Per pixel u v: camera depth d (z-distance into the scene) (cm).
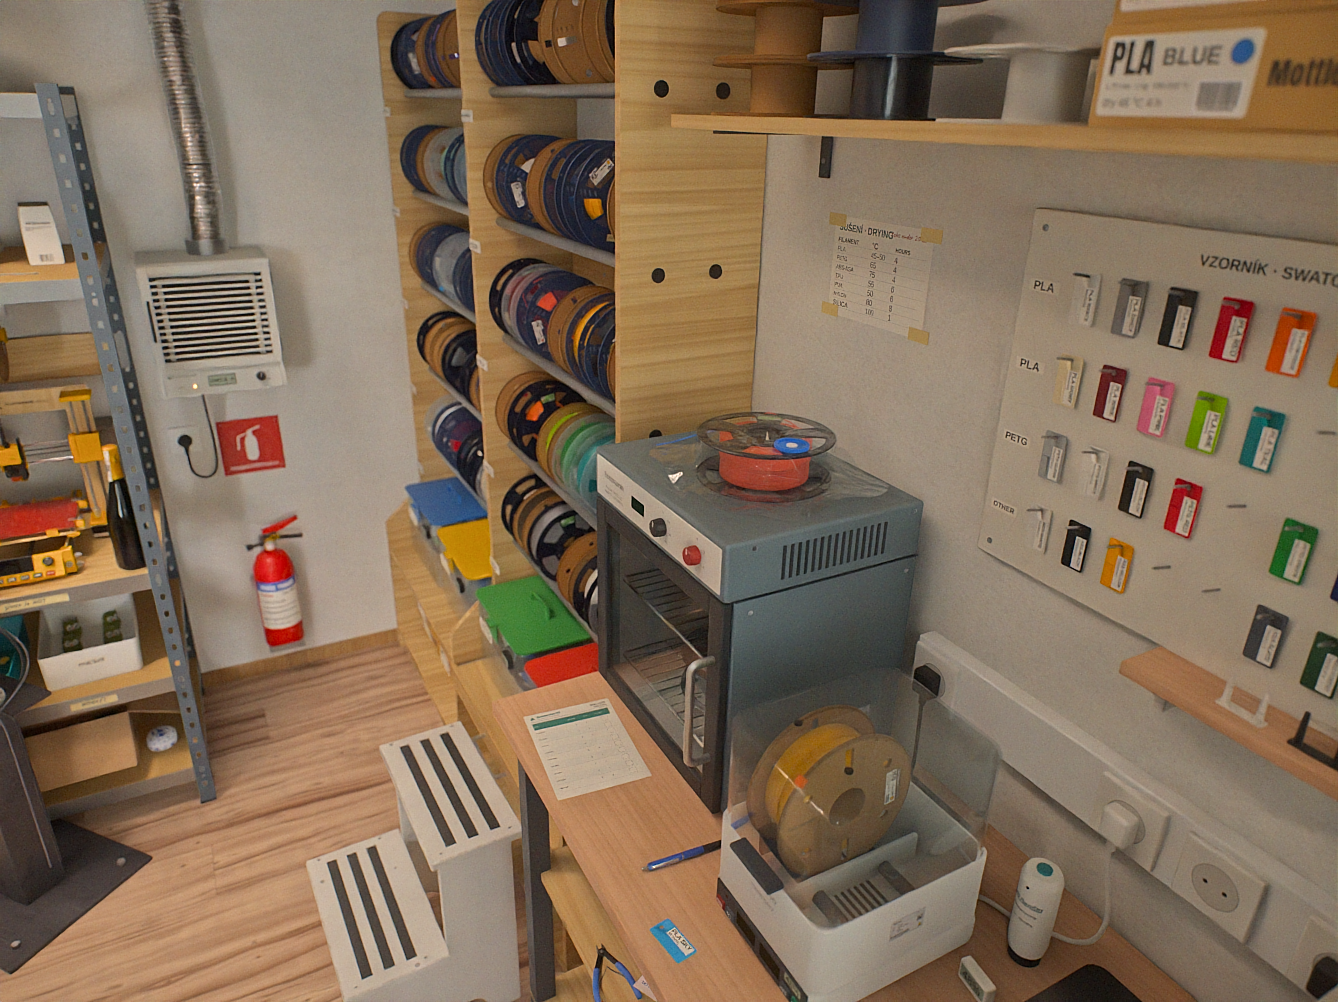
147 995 199.4
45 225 208.7
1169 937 106.2
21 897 218.4
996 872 120.7
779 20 116.5
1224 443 89.3
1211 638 93.9
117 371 206.2
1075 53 83.6
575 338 176.3
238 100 250.3
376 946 183.3
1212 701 90.1
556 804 130.8
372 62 262.7
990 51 87.0
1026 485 111.9
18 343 243.4
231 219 259.8
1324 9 57.8
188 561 288.0
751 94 123.2
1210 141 64.3
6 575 214.6
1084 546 105.2
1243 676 91.6
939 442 125.7
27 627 257.6
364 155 270.5
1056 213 101.6
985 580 122.5
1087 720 111.4
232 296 250.3
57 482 262.5
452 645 247.1
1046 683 116.1
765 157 149.4
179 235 255.1
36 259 209.9
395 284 288.1
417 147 255.8
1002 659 122.2
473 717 233.0
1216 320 87.9
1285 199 81.9
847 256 135.9
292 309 276.1
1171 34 66.1
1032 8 101.4
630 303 147.1
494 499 237.4
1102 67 71.1
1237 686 92.3
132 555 223.7
